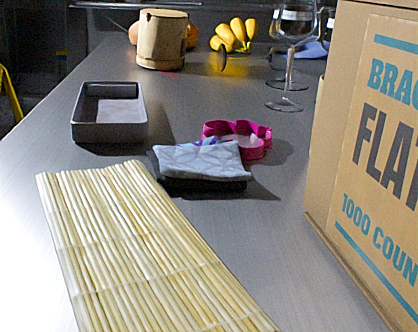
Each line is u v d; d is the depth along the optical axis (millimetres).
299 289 289
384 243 260
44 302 272
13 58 3368
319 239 344
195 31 1131
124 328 243
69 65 2782
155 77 841
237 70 919
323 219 338
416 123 232
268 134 536
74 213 357
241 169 445
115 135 513
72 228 336
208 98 713
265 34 2523
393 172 252
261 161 482
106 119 591
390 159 254
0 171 442
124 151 498
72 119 517
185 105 673
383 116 261
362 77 284
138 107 642
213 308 257
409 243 238
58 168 452
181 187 412
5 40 3145
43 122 583
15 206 379
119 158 480
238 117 625
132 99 684
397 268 248
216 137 501
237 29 1083
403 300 243
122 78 826
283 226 360
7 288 283
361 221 284
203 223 361
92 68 901
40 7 3219
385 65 259
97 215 354
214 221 365
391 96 254
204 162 457
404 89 242
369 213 275
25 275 295
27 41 3312
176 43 878
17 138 527
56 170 448
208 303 261
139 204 373
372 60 273
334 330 257
